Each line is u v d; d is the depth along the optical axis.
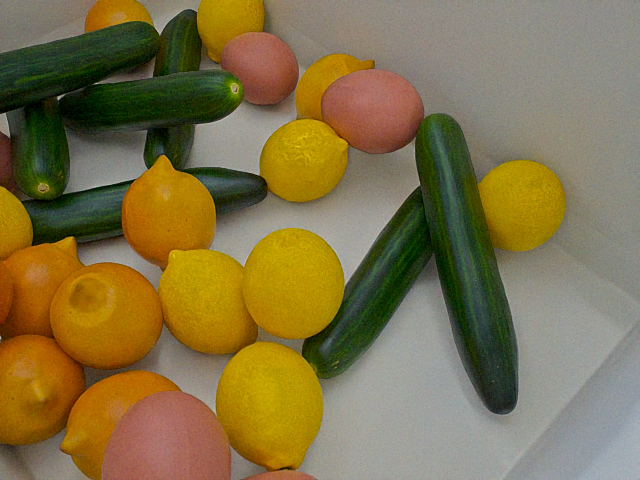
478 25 0.388
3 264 0.335
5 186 0.436
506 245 0.402
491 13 0.375
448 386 0.380
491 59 0.396
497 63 0.394
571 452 0.162
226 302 0.352
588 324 0.406
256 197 0.439
